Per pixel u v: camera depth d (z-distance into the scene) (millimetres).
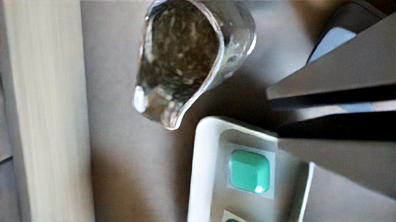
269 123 432
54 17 474
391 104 307
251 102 435
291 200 443
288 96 71
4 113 479
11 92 461
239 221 470
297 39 393
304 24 385
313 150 67
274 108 77
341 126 62
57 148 521
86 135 555
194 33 429
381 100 54
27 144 484
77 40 508
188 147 491
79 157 554
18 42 445
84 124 548
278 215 456
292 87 69
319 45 315
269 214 461
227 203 484
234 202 478
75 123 535
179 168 507
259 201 462
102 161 565
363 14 326
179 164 505
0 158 488
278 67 410
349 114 73
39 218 523
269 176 434
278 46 403
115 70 507
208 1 354
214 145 466
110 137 545
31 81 469
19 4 437
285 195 445
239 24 368
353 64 54
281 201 449
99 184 582
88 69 527
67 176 545
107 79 517
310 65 63
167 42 411
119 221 586
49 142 509
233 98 443
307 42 389
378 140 56
